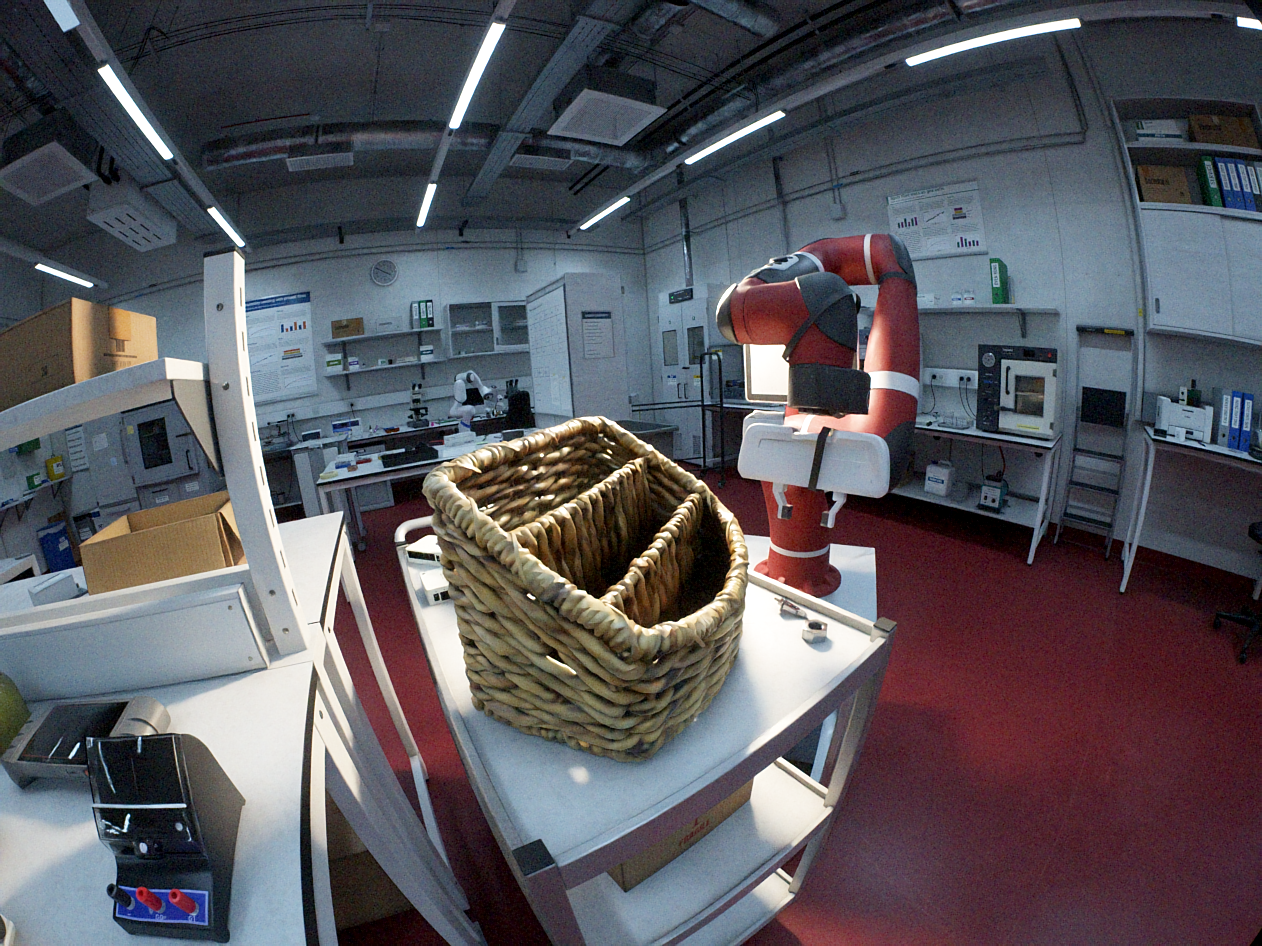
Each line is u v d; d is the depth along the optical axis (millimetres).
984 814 757
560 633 319
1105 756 696
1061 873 457
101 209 1478
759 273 656
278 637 415
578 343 2733
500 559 324
